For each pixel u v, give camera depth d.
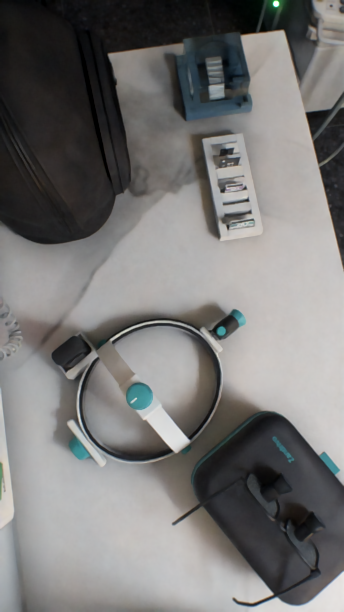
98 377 0.695
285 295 0.715
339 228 1.732
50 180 0.543
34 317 0.710
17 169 0.526
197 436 0.653
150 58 0.785
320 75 1.489
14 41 0.506
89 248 0.728
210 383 0.693
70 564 0.651
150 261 0.724
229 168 0.728
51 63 0.536
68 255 0.726
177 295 0.715
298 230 0.733
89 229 0.685
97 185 0.610
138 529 0.659
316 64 1.431
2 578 0.589
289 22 1.524
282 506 0.578
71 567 0.650
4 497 0.407
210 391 0.691
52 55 0.542
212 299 0.714
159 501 0.665
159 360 0.699
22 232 0.690
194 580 0.647
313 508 0.578
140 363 0.698
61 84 0.535
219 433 0.681
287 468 0.586
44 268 0.723
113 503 0.665
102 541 0.656
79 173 0.565
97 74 0.603
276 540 0.572
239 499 0.580
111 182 0.647
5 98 0.496
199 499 0.591
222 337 0.654
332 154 1.675
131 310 0.712
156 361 0.699
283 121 0.764
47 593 0.644
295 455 0.589
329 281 0.719
